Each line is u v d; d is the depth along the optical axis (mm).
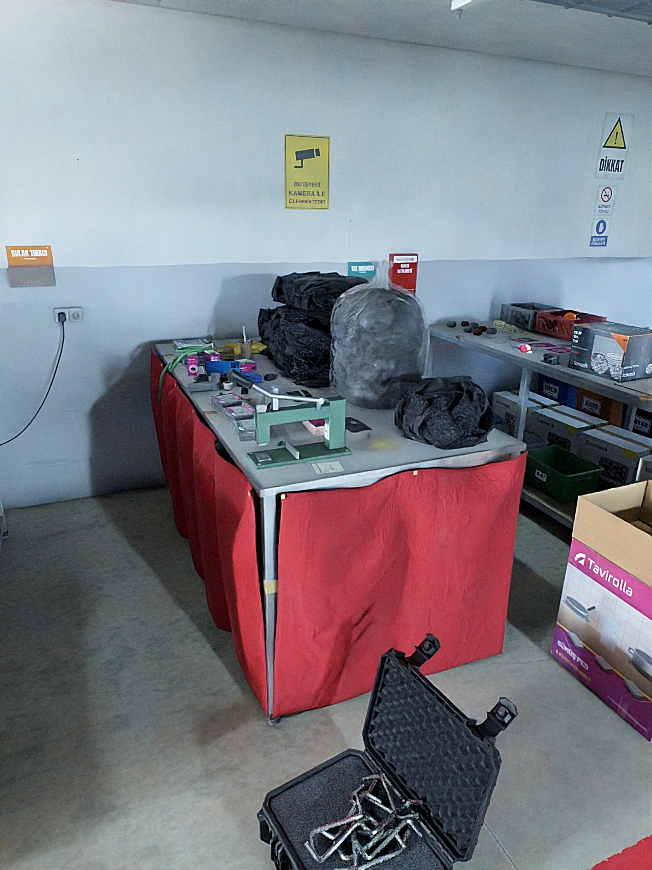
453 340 4017
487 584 2272
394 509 1978
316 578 1888
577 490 3441
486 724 1552
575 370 3150
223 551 2064
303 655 2015
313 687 2091
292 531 1818
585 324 3129
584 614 2293
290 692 2081
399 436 2198
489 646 2400
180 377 2891
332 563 1901
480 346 3734
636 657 2091
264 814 1679
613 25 3202
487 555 2186
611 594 2157
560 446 4046
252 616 1994
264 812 1677
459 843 1549
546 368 3237
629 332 2942
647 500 2387
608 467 3695
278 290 3024
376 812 1678
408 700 1733
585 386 3027
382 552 1986
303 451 2012
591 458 3793
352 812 1650
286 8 3021
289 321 2891
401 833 1623
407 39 3539
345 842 1598
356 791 1723
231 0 2918
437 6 2951
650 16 1777
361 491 1926
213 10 3073
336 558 1906
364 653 2146
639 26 3211
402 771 1744
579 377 3033
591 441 3772
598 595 2215
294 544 1833
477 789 1522
